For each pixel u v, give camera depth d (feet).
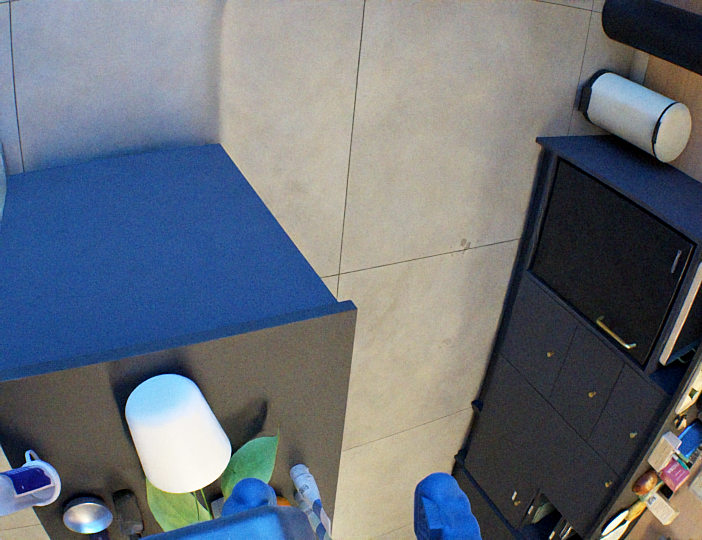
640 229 5.289
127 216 3.359
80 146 4.184
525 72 5.858
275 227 3.398
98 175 3.827
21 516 5.748
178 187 3.748
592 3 5.770
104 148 4.295
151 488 2.488
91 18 3.710
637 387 5.566
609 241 5.698
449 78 5.473
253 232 3.326
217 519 0.227
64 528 2.603
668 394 5.183
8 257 2.853
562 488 6.835
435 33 5.137
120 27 3.859
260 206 3.608
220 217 3.444
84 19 3.687
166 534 0.224
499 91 5.834
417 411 8.090
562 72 6.097
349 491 8.435
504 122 6.084
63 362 2.188
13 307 2.497
